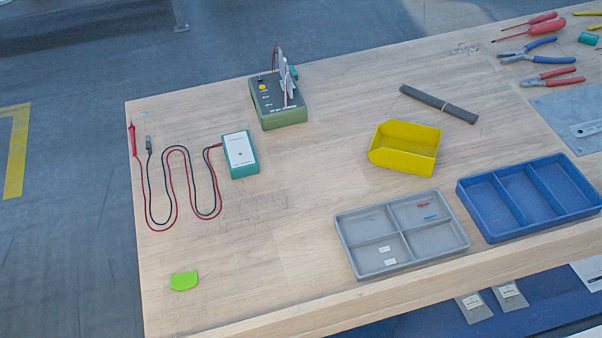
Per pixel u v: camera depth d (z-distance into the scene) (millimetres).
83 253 2016
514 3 3022
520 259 863
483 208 983
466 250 919
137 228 994
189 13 3106
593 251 935
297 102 1139
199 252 952
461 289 891
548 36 1335
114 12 3151
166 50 2870
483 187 1017
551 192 967
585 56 1275
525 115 1149
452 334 1548
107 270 1961
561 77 1227
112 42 2944
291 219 991
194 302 886
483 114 1157
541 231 949
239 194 1037
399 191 1024
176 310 878
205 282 910
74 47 2928
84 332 1801
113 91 2656
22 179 2284
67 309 1861
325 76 1269
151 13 3125
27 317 1848
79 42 2958
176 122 1184
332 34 2899
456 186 1002
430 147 1091
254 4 3140
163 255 951
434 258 905
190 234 979
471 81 1232
